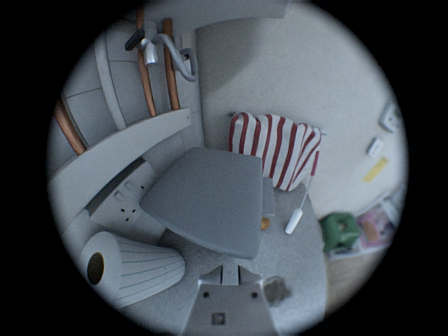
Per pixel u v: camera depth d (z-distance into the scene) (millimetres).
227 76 243
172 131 168
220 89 280
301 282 106
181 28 74
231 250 77
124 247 57
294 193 366
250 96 271
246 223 101
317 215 586
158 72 125
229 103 307
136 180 128
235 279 147
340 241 377
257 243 82
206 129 406
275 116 242
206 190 140
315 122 241
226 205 121
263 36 125
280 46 133
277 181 356
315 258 147
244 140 316
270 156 328
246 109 305
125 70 64
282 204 329
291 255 178
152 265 78
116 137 69
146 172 149
